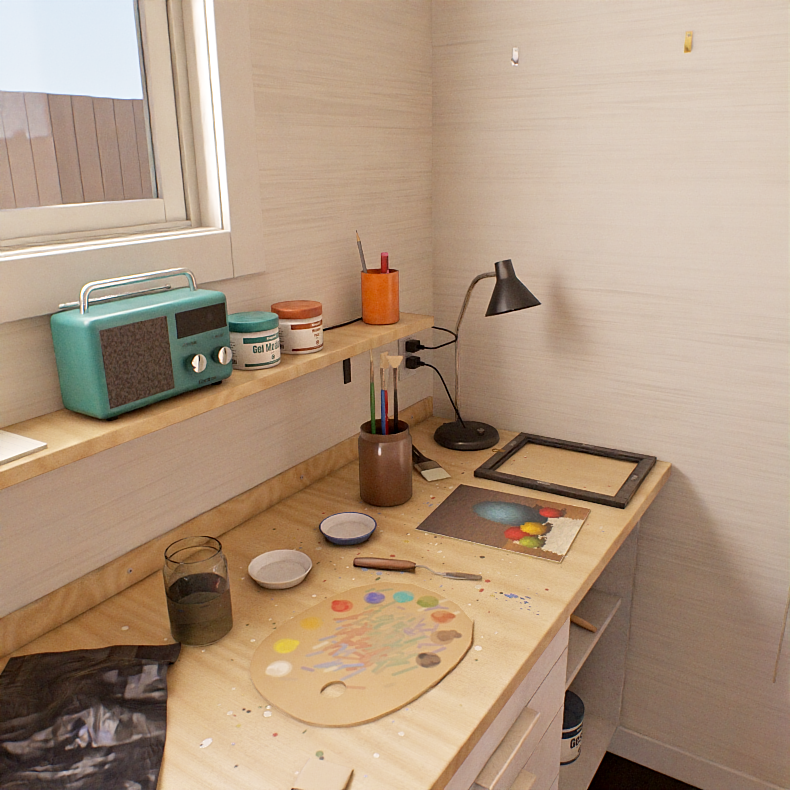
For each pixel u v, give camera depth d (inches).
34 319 36.86
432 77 63.64
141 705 33.74
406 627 39.41
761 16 49.35
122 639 39.05
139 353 37.00
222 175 45.26
